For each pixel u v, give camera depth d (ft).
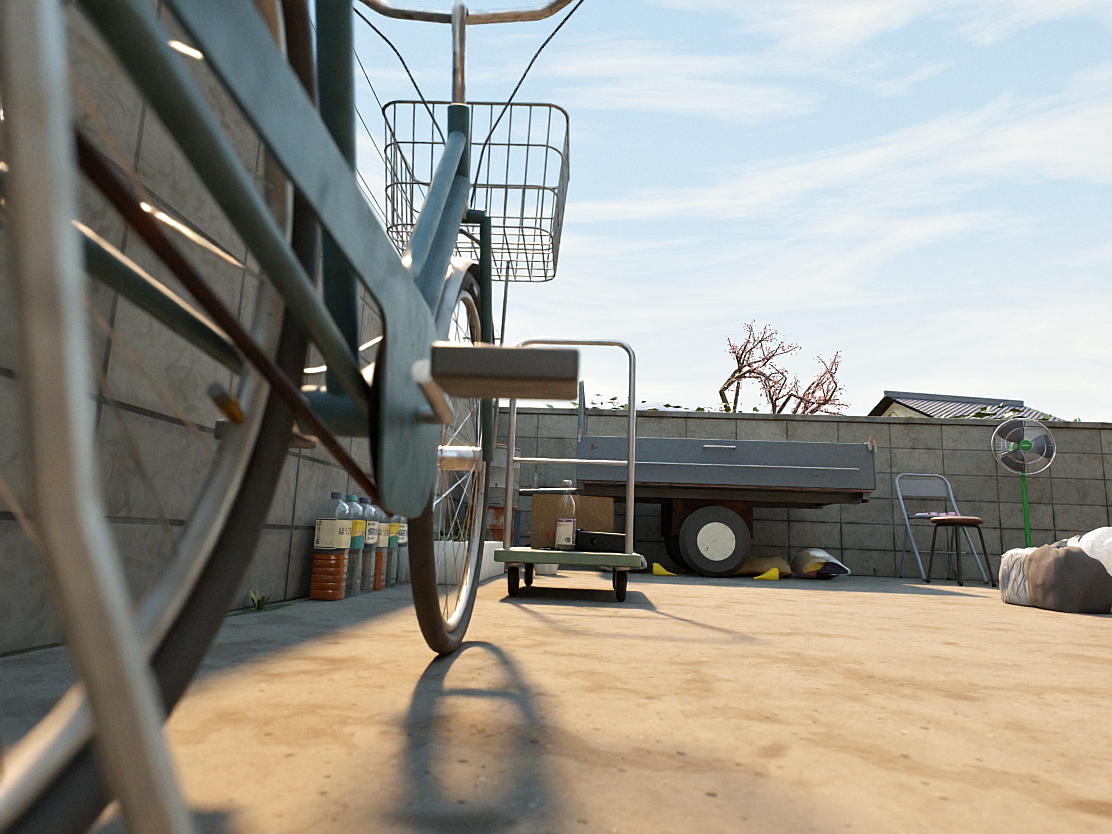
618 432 18.485
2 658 3.248
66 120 0.522
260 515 1.357
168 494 4.492
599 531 8.148
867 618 6.697
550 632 4.855
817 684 3.361
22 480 3.350
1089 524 17.416
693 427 18.394
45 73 0.505
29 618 3.414
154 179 4.268
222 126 5.006
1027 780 2.042
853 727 2.574
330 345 1.449
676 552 16.607
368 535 7.366
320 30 1.791
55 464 0.494
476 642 4.275
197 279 0.904
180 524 4.631
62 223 0.508
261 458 1.400
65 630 0.497
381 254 1.571
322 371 2.035
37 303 0.494
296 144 1.088
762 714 2.721
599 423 18.555
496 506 12.638
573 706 2.735
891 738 2.443
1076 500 17.532
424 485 2.103
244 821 1.553
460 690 2.941
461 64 3.578
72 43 3.588
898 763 2.158
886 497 17.807
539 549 8.138
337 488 7.404
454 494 13.457
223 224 5.054
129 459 4.110
